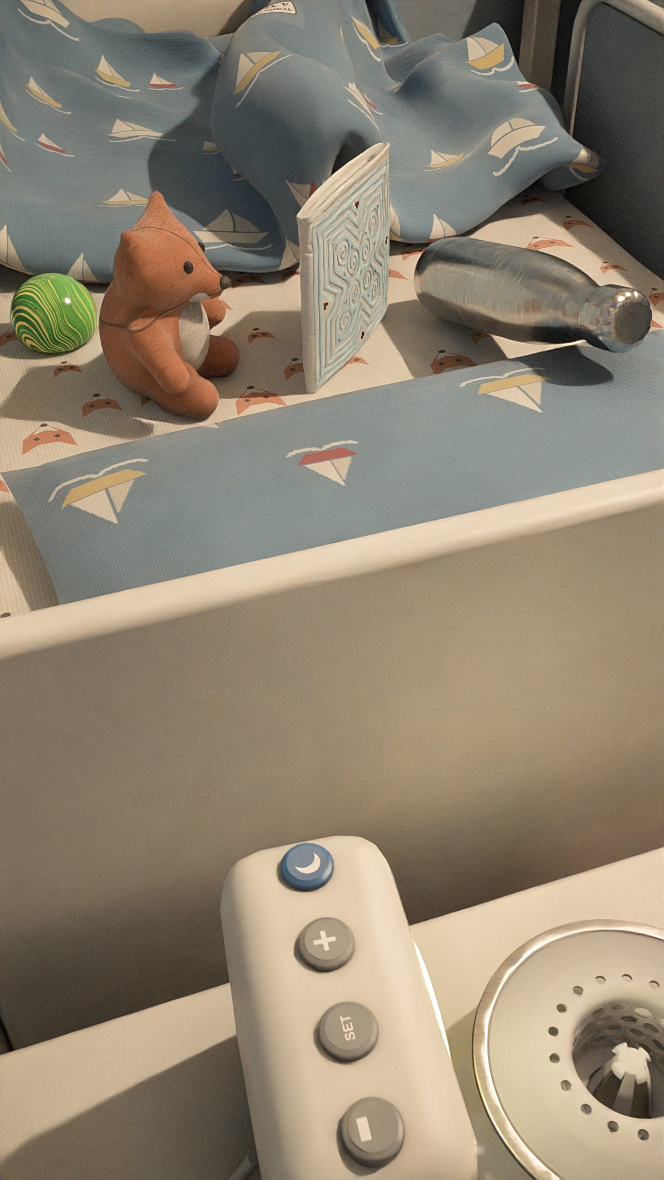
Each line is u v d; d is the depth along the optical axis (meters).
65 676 0.392
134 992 0.529
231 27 1.651
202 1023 0.456
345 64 1.165
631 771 0.548
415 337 1.006
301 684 0.434
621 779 0.550
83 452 0.882
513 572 0.432
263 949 0.348
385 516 0.718
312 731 0.453
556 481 0.744
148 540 0.710
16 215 1.055
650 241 1.179
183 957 0.524
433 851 0.536
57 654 0.385
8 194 1.071
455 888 0.564
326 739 0.459
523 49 1.802
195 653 0.405
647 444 0.772
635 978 0.428
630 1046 0.444
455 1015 0.457
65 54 1.341
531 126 1.148
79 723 0.409
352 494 0.736
